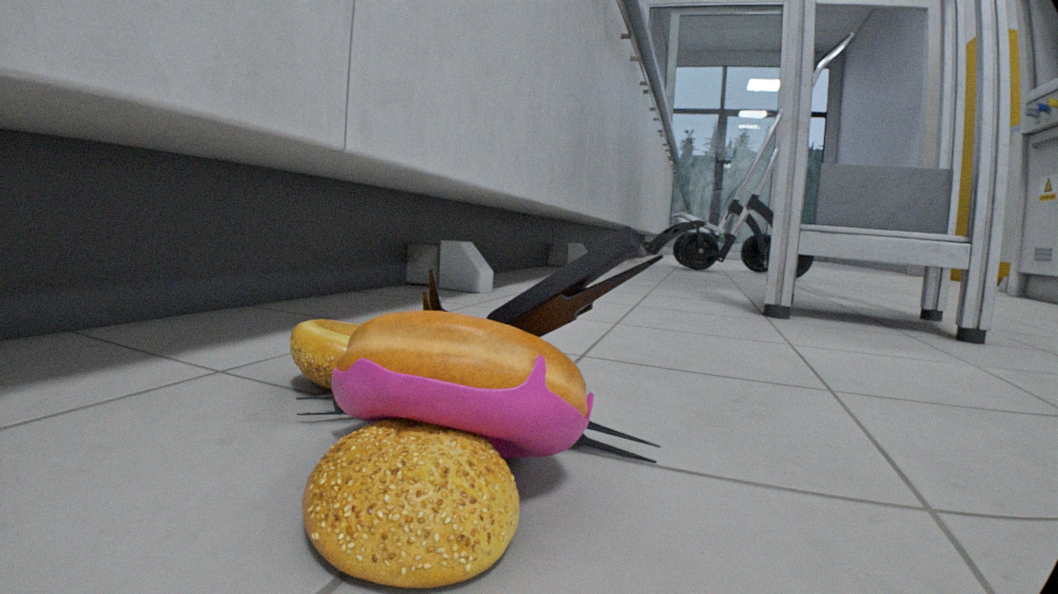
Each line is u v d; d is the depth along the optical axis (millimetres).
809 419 318
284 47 341
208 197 516
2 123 303
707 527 188
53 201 372
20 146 341
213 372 329
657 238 2343
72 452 198
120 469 191
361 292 763
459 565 142
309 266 671
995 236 641
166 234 475
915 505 205
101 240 414
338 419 270
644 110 2200
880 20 5691
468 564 143
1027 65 1894
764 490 219
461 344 169
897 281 2617
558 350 188
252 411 269
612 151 1563
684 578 157
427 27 511
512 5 712
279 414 269
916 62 4570
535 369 170
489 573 155
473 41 611
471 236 1139
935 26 3753
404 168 514
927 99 3834
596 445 251
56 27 204
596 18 1202
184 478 192
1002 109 623
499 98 703
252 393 297
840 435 291
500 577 153
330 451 171
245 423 253
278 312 557
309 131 375
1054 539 163
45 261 371
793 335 642
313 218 669
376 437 167
